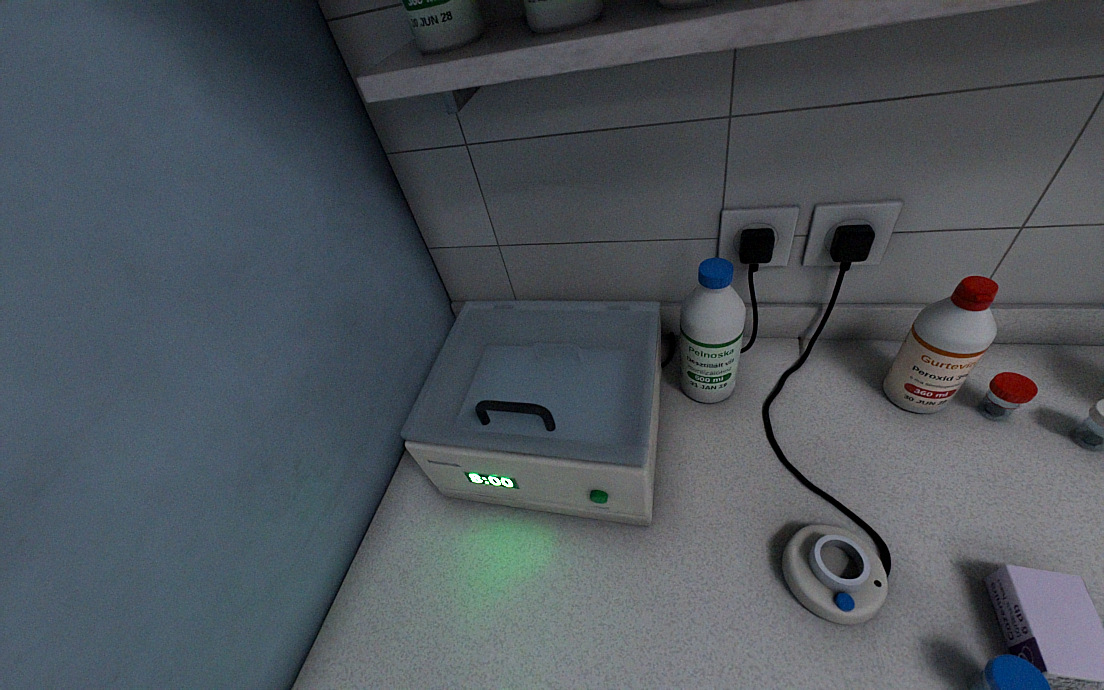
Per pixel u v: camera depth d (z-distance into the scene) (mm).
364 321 566
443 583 505
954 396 538
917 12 283
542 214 604
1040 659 340
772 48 417
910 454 501
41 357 281
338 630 492
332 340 515
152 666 344
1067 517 431
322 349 500
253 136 415
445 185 606
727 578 453
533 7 361
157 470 344
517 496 519
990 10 366
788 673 393
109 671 318
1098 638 339
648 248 604
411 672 450
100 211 308
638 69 455
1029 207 463
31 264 276
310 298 483
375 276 584
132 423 328
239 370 406
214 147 381
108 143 311
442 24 381
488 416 467
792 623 417
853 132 450
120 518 322
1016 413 509
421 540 546
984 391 535
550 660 434
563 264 657
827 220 514
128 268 324
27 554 277
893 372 532
